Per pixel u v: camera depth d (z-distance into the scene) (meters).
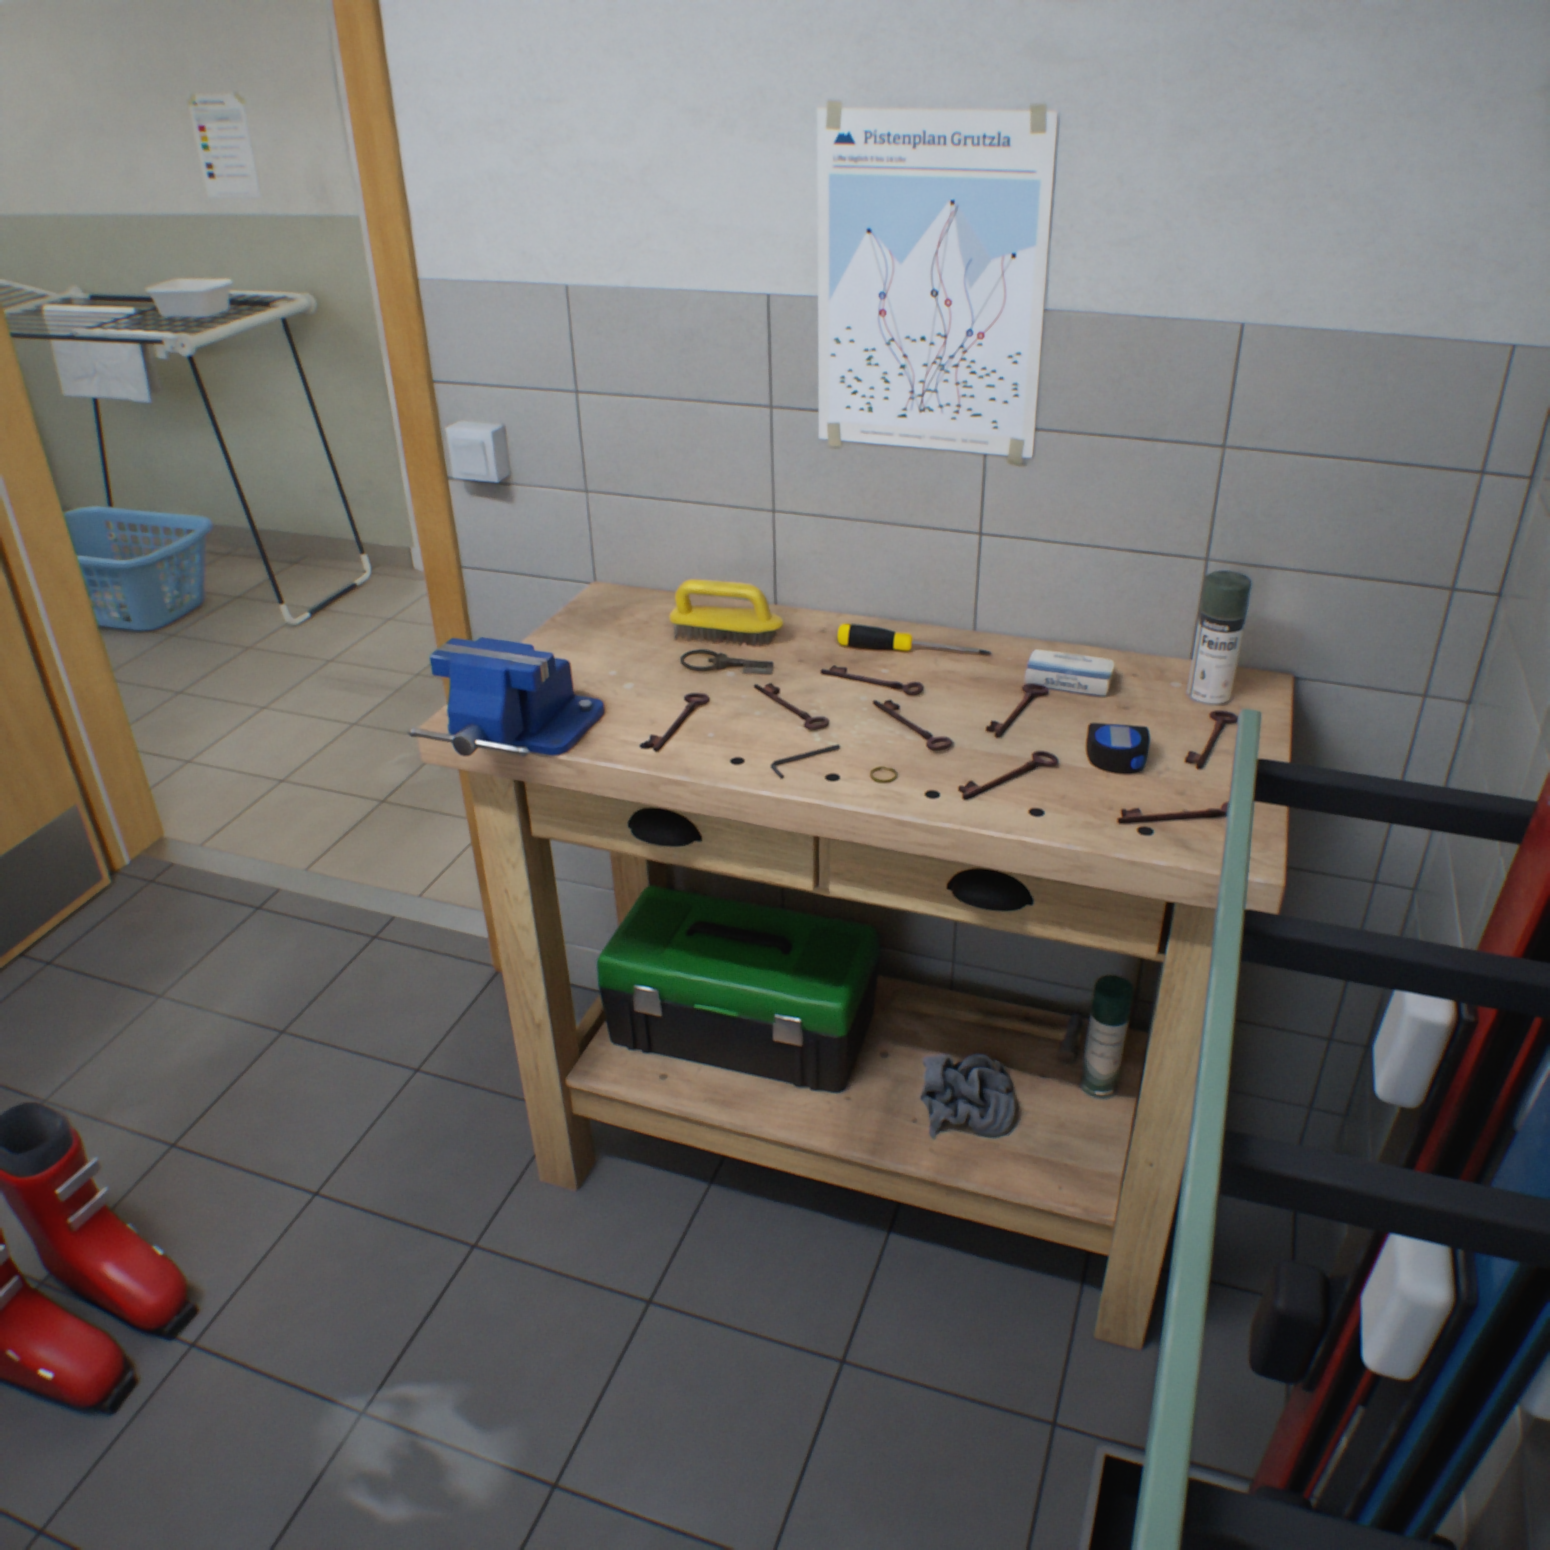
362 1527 1.617
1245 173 1.438
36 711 2.572
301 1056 2.368
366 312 3.942
